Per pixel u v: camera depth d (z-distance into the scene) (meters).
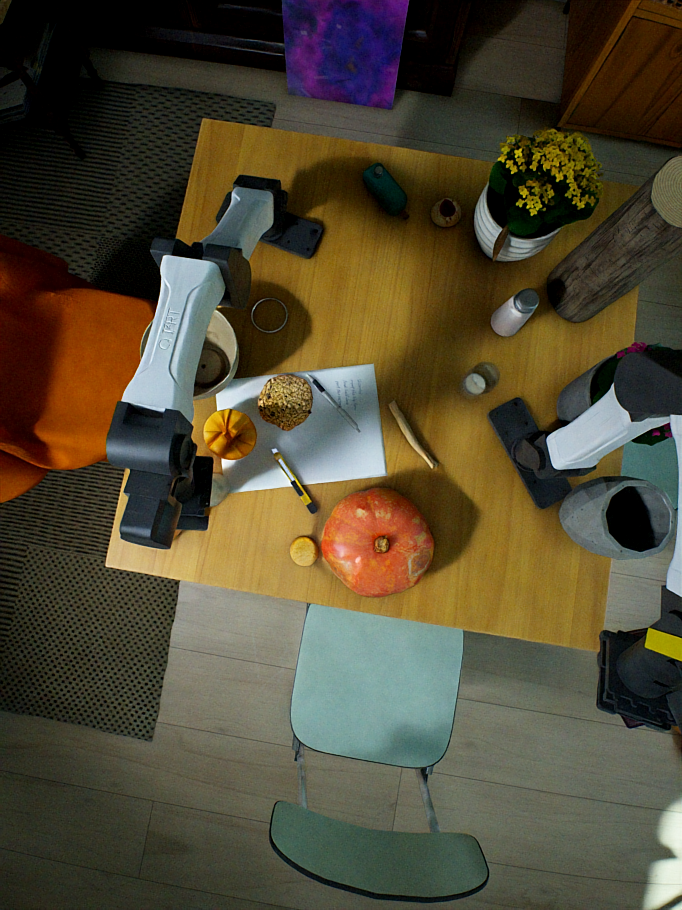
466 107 1.728
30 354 1.122
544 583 0.816
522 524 0.828
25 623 1.543
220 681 1.524
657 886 1.441
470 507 0.832
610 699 0.551
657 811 1.467
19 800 1.491
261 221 0.720
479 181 0.896
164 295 0.508
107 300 1.163
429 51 1.593
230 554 0.827
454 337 0.864
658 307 1.640
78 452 1.148
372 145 0.906
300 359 0.863
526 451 0.752
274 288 0.878
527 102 1.728
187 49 1.721
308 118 1.730
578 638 0.806
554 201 0.705
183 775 1.494
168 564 0.827
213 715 1.513
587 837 1.461
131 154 1.715
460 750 1.494
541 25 1.763
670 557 1.550
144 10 1.612
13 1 1.201
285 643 1.534
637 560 1.550
